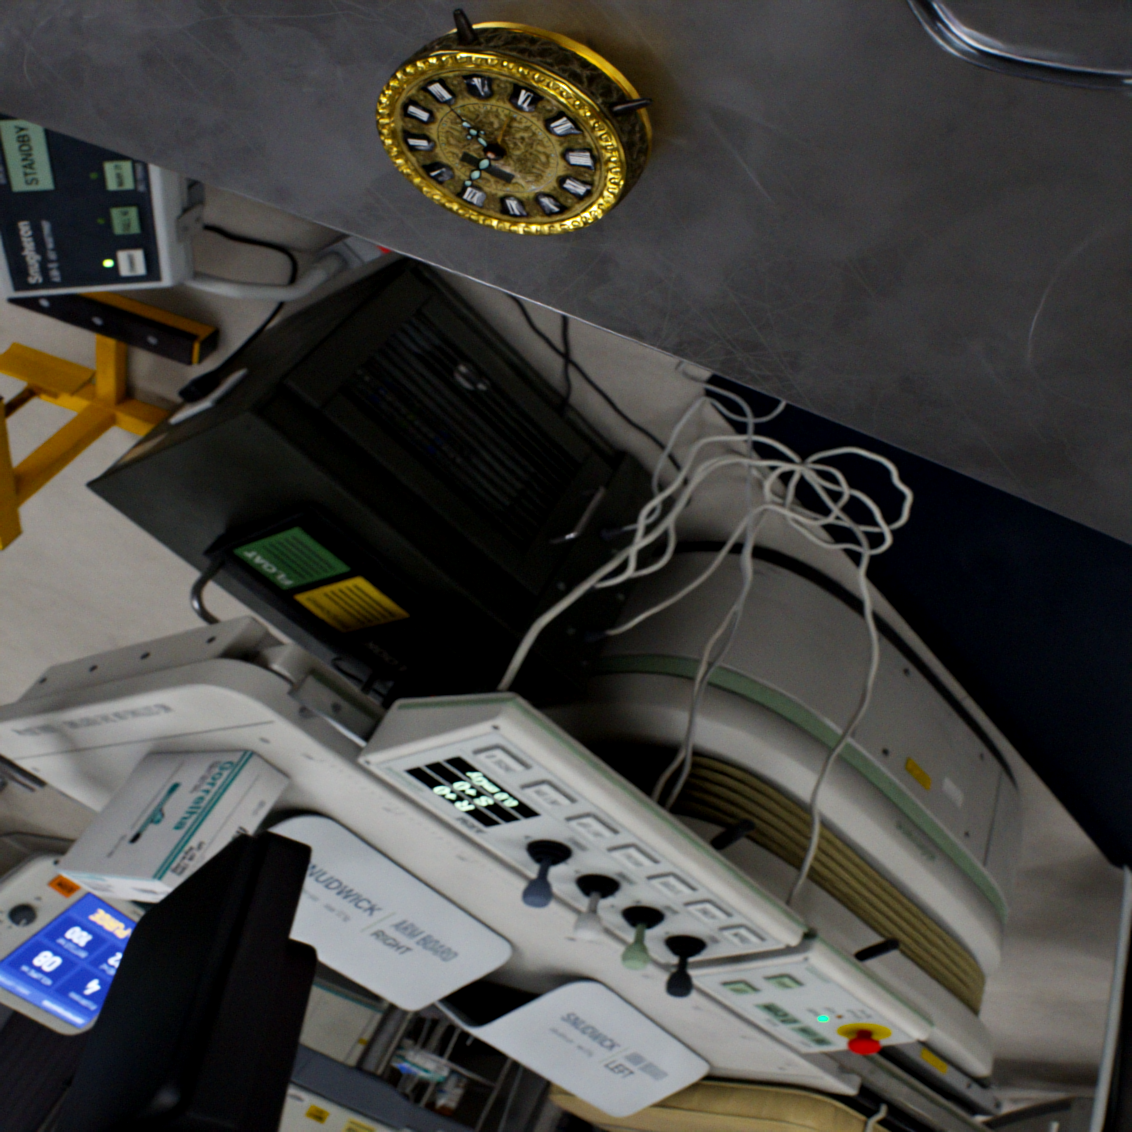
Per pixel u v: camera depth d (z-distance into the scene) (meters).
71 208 1.055
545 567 1.403
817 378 0.396
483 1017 1.532
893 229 0.339
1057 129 0.296
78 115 0.391
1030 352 0.360
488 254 0.393
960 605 1.663
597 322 0.404
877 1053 1.559
